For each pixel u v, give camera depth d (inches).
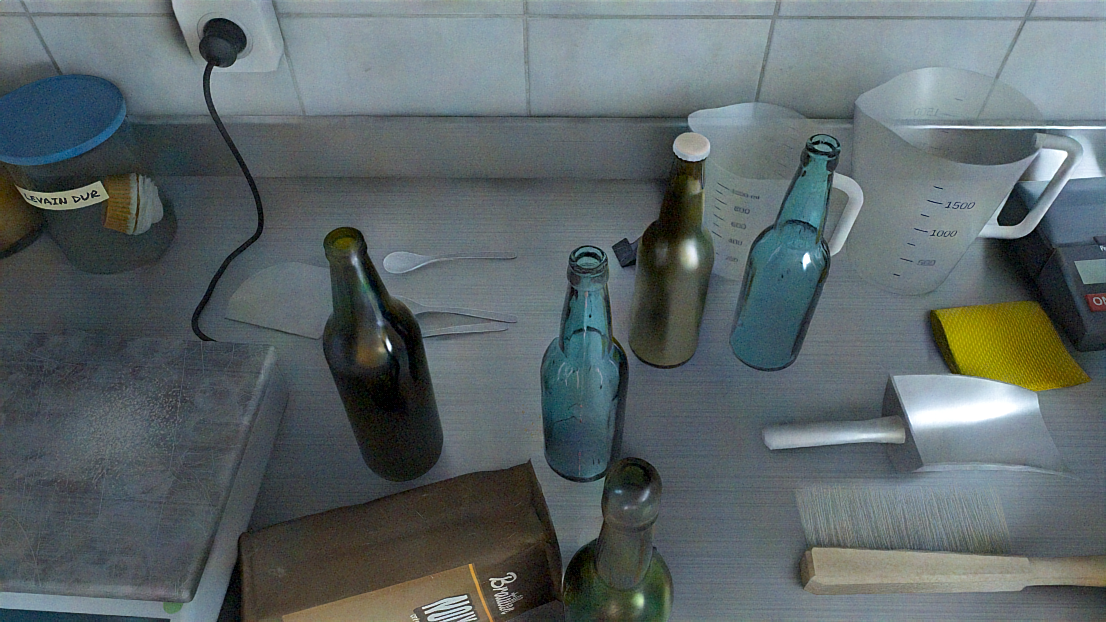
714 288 34.25
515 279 34.58
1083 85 35.05
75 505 24.25
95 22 33.20
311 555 21.46
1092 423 30.13
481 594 22.39
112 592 22.70
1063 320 32.42
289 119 36.30
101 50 34.19
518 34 33.45
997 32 33.18
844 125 36.05
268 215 37.00
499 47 33.92
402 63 34.54
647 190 38.03
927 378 29.06
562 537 27.36
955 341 31.89
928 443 29.49
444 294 34.06
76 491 24.53
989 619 25.65
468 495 22.18
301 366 31.76
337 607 20.90
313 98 35.92
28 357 27.64
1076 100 35.64
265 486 28.55
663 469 28.95
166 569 23.02
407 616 22.25
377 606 21.31
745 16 32.79
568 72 34.79
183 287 34.31
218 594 25.01
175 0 30.85
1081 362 31.86
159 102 36.17
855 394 30.93
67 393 26.73
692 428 30.00
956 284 34.38
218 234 36.25
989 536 26.44
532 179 38.51
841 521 26.82
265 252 35.56
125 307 33.63
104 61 34.59
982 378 29.43
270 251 35.60
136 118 36.35
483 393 30.97
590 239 36.05
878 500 28.20
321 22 33.11
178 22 31.57
